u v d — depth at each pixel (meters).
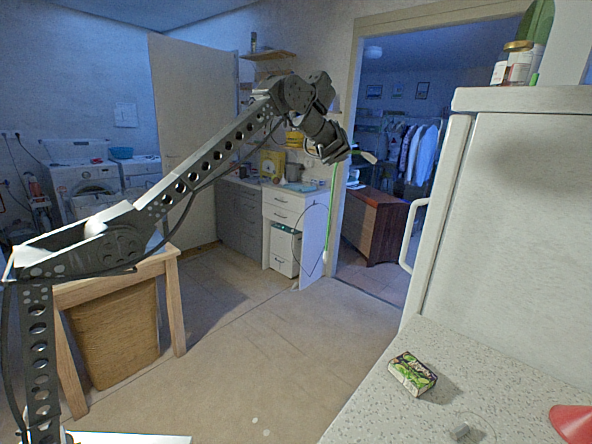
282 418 1.400
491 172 0.691
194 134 2.750
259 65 2.663
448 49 3.663
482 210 0.722
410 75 5.273
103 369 1.435
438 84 5.002
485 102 0.667
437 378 0.631
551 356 0.696
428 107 5.195
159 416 1.374
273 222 2.662
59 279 0.313
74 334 1.332
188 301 2.224
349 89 2.101
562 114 0.613
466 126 0.705
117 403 1.423
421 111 5.289
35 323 0.369
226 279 2.553
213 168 0.455
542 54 0.778
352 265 2.941
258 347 1.822
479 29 2.869
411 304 0.918
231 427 1.345
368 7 1.885
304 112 0.540
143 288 1.456
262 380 1.595
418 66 4.808
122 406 1.410
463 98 0.694
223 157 0.462
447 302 0.838
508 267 0.713
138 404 1.424
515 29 2.808
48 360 0.368
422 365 0.657
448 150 0.743
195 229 3.060
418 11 1.686
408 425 0.551
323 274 2.706
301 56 2.327
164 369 1.626
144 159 3.430
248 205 2.673
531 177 0.642
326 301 2.328
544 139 0.613
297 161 2.616
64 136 3.215
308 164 2.490
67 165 2.868
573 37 0.921
